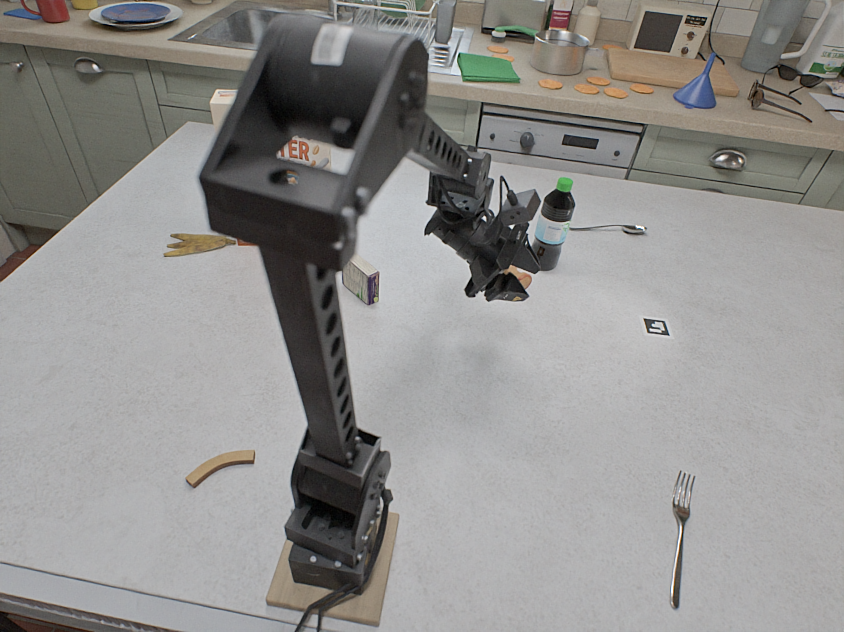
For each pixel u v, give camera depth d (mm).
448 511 718
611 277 1126
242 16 1791
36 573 627
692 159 1492
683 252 1215
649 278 1133
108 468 729
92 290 988
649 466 791
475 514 718
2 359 855
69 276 1012
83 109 1698
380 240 1167
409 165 1430
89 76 1617
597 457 797
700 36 1673
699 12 1634
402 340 948
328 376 387
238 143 290
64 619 1027
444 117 1528
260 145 310
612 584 662
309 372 391
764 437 845
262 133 308
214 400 825
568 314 1030
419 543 684
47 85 1651
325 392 405
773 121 1377
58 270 1023
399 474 754
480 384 886
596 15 1690
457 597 638
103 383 834
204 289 1011
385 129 286
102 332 913
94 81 1625
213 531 676
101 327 921
